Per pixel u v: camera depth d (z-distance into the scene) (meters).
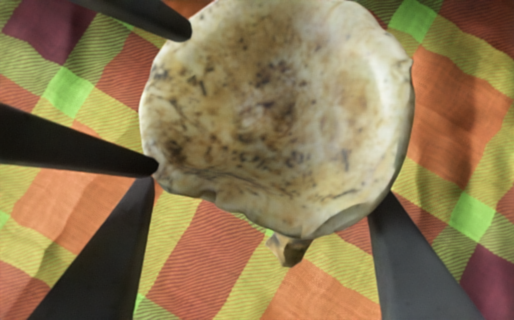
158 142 0.246
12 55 0.499
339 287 0.495
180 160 0.245
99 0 0.233
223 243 0.493
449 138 0.516
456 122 0.518
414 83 0.520
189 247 0.491
